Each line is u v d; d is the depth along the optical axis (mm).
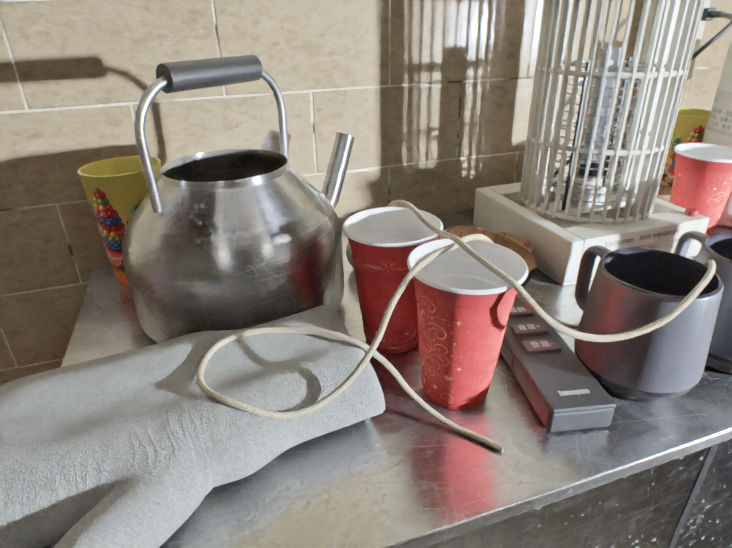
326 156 636
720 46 761
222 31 538
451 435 341
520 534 327
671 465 354
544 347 385
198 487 271
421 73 629
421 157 679
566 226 649
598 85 536
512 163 730
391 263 374
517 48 656
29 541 246
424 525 281
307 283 411
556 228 530
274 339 360
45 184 547
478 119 682
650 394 344
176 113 559
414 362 413
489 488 302
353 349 350
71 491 255
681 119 705
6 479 252
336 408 320
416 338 425
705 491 434
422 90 639
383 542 272
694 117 696
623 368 346
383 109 633
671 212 566
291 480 310
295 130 609
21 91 504
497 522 312
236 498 299
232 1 529
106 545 230
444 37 619
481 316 314
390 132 650
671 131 520
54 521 249
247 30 546
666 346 328
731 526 489
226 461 282
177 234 381
